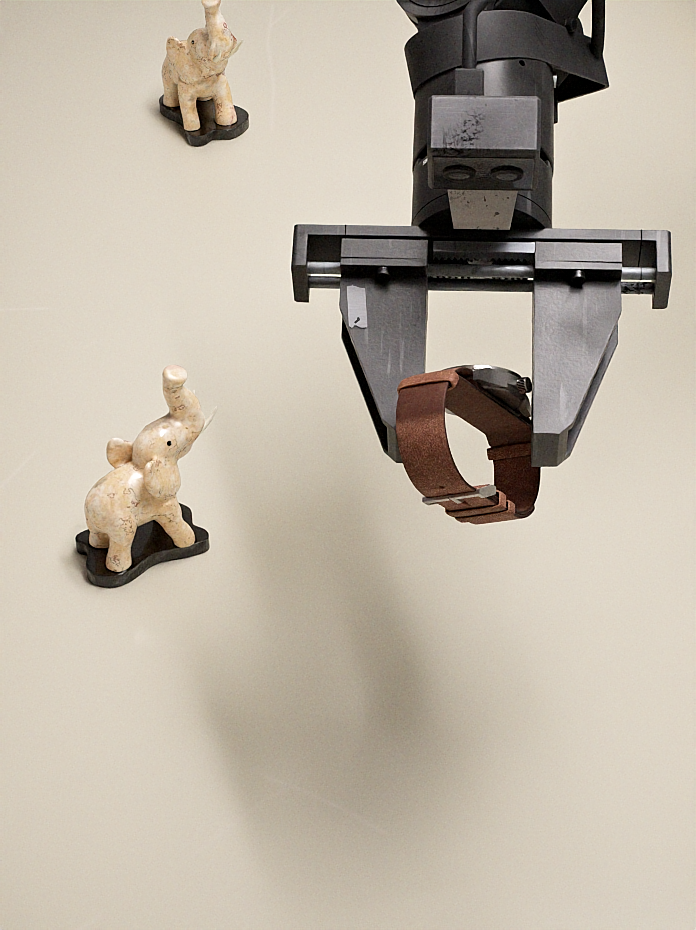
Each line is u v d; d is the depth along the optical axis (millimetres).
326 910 950
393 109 1475
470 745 1023
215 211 1382
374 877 964
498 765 1013
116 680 1061
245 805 998
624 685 1052
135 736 1032
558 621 1087
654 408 1217
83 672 1066
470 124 866
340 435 1205
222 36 1397
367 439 1201
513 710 1040
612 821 986
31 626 1092
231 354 1264
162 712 1044
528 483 923
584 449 1191
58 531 1147
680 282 1311
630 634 1079
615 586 1106
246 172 1417
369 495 1165
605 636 1078
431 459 858
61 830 988
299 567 1122
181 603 1103
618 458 1184
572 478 1172
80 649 1079
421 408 859
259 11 1586
